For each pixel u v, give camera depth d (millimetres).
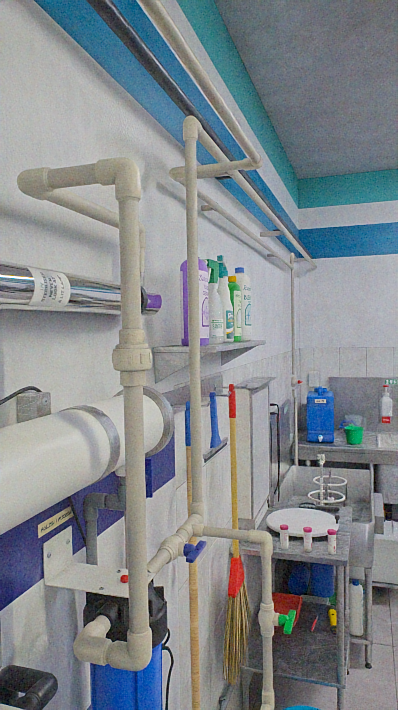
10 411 810
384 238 3993
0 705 599
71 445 690
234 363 2167
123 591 858
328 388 4182
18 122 829
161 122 1406
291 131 3159
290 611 1171
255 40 2156
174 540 1090
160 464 1391
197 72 807
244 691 2099
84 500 980
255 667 2083
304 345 4223
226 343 1549
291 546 2063
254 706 2307
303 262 4191
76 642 753
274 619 1138
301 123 3039
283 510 2399
